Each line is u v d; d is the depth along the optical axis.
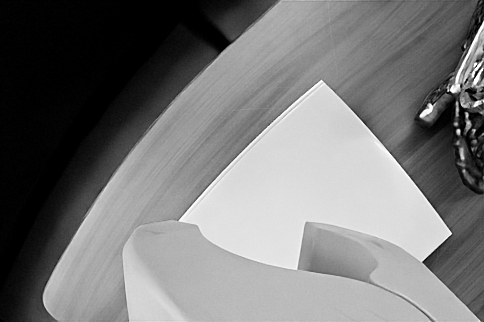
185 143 0.236
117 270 0.269
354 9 0.205
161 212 0.256
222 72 0.217
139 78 0.420
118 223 0.253
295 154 0.244
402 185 0.264
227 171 0.242
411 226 0.280
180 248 0.086
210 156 0.244
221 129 0.236
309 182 0.254
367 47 0.221
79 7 0.275
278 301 0.070
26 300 0.535
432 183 0.276
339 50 0.220
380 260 0.100
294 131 0.236
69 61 0.305
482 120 0.214
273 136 0.236
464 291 0.325
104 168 0.471
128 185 0.242
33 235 0.489
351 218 0.271
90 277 0.267
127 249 0.086
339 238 0.124
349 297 0.077
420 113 0.237
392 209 0.272
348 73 0.229
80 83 0.339
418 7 0.208
